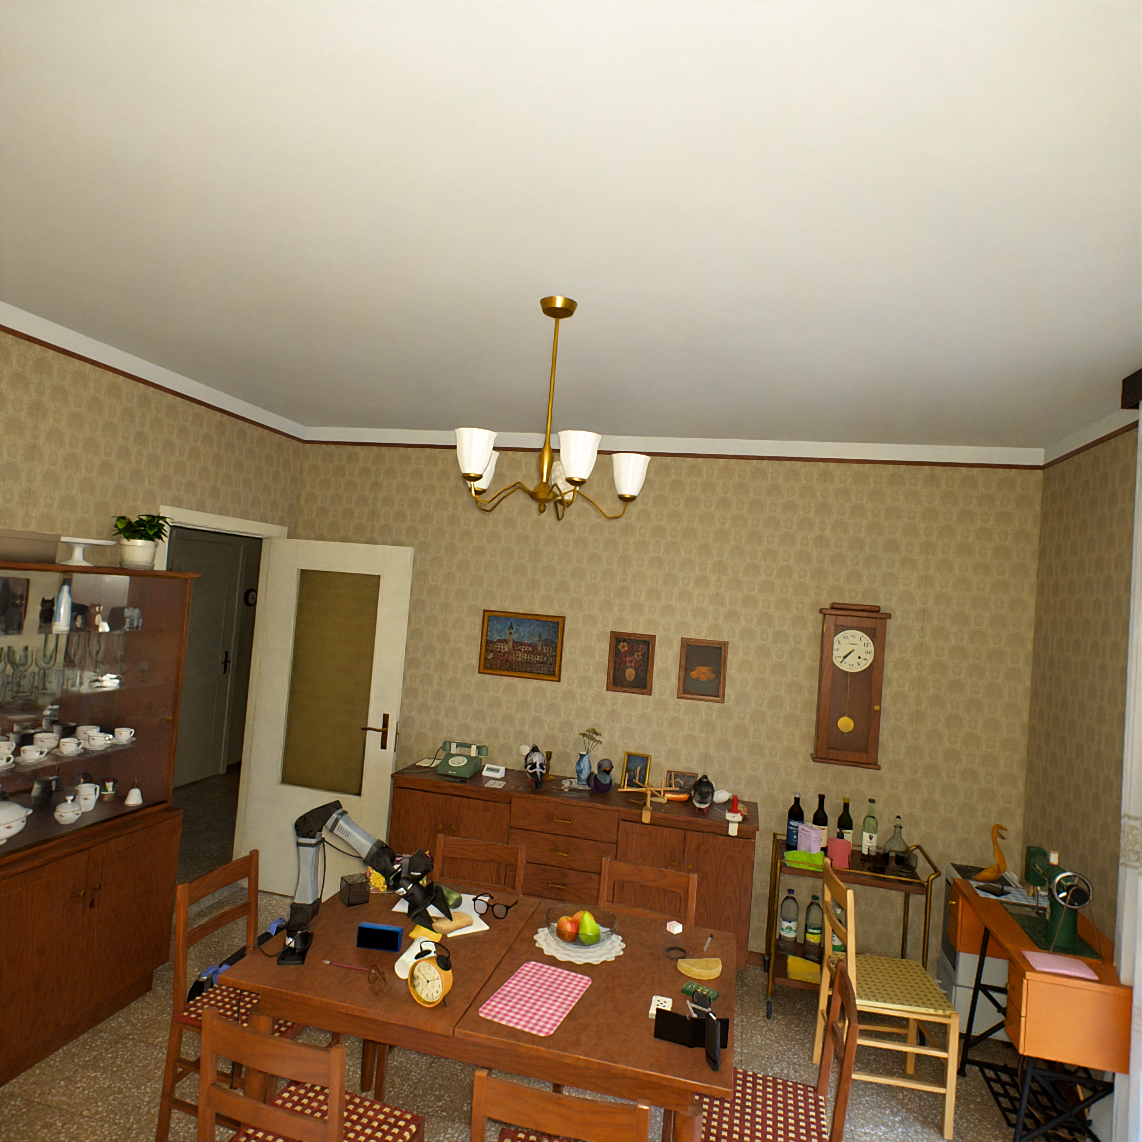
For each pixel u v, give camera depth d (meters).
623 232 1.926
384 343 2.990
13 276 2.578
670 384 3.243
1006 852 3.798
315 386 3.767
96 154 1.752
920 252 1.907
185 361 3.492
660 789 3.788
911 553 3.971
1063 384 2.835
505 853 3.107
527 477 4.471
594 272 2.178
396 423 4.505
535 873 3.858
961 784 3.860
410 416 4.282
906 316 2.316
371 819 4.334
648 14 1.202
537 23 1.239
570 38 1.267
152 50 1.379
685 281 2.190
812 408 3.445
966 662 3.885
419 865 2.216
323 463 4.781
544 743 4.363
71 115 1.604
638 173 1.653
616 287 2.271
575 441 2.113
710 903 3.653
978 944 3.229
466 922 2.316
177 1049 2.432
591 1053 1.873
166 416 3.682
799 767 4.041
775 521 4.136
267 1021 2.118
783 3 1.159
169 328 3.017
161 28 1.320
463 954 2.323
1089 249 1.826
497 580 4.479
